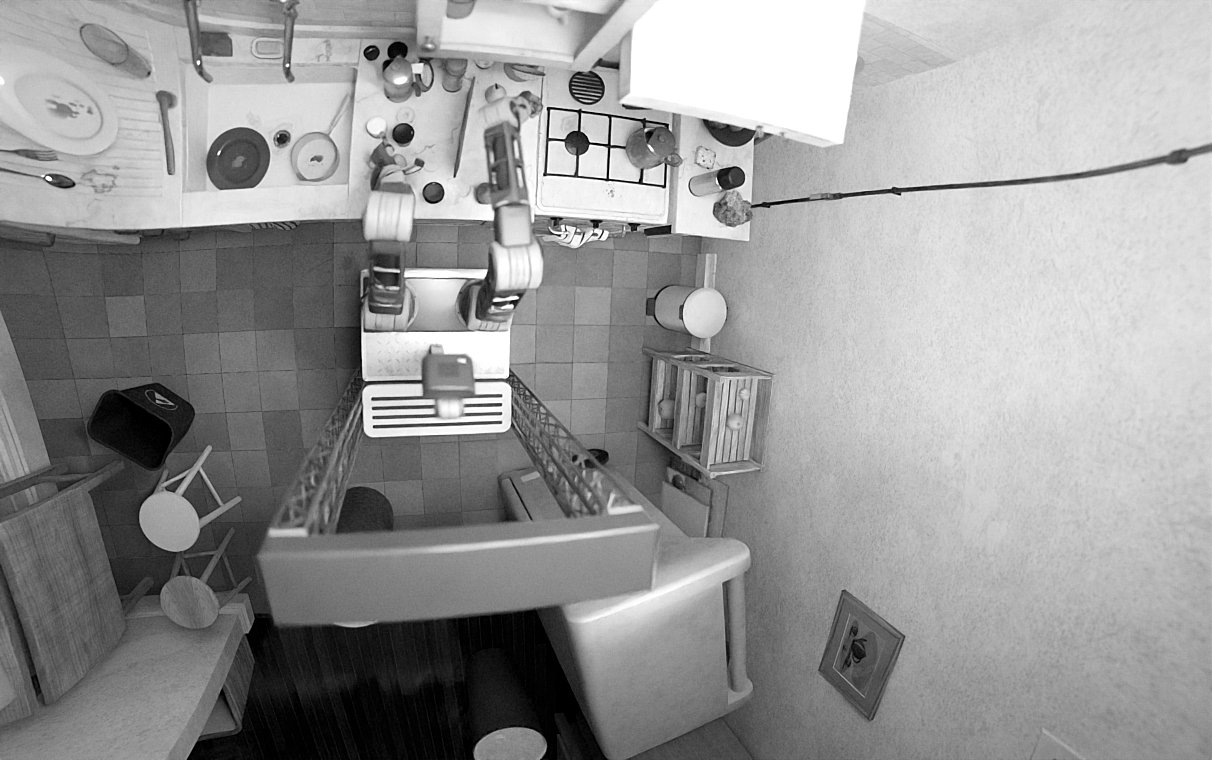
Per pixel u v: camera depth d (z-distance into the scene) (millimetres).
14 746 1512
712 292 2498
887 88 1517
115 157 1161
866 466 1774
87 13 1088
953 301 1396
